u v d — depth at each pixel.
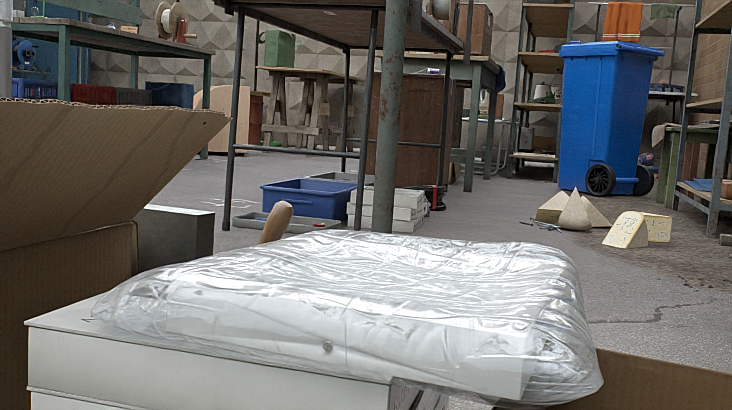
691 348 1.360
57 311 0.482
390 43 1.926
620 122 4.331
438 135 3.585
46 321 0.459
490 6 7.103
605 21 6.594
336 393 0.405
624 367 0.611
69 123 0.533
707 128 3.902
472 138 4.029
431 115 3.585
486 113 6.650
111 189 0.686
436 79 3.560
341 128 7.068
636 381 0.608
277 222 0.920
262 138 7.897
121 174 0.673
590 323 1.504
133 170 0.687
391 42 1.925
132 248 0.838
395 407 0.416
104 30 3.874
